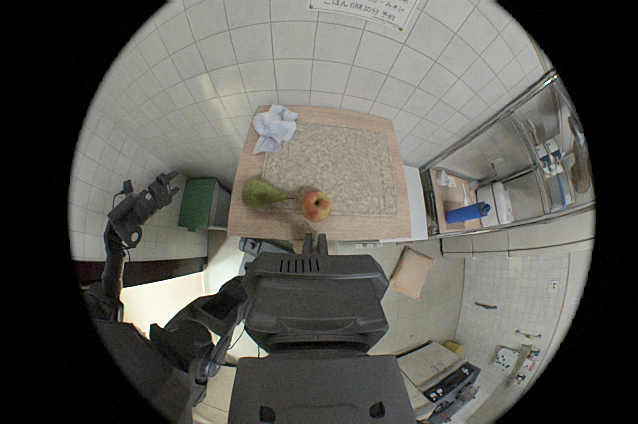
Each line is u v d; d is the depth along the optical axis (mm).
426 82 255
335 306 73
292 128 317
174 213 642
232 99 309
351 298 78
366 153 364
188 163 592
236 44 148
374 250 1297
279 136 301
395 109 381
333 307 72
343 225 319
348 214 321
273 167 315
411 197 662
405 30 132
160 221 509
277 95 334
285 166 320
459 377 430
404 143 553
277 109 324
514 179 548
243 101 329
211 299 328
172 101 210
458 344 1097
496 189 566
